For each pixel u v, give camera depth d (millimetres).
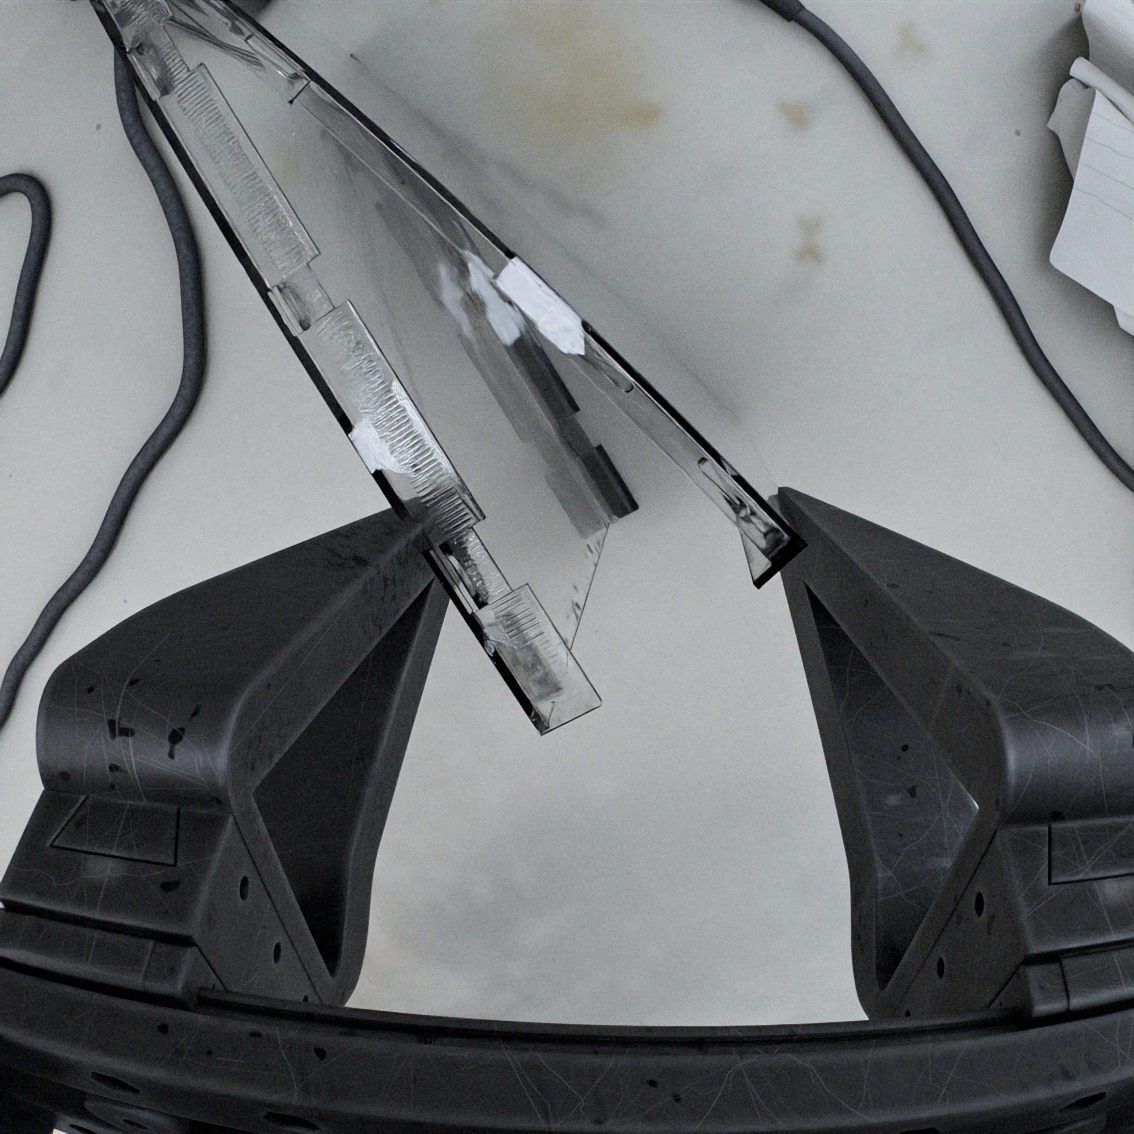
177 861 71
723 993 283
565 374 240
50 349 256
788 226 223
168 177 235
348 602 99
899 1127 55
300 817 109
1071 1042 56
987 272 215
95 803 75
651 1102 57
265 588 99
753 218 224
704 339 233
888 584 99
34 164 242
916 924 100
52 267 250
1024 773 69
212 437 257
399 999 300
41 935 65
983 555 237
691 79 217
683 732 261
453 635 262
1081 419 220
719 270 228
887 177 216
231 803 75
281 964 85
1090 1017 59
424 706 269
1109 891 64
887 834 104
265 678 80
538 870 279
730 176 222
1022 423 227
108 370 256
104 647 83
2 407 263
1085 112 188
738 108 217
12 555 276
